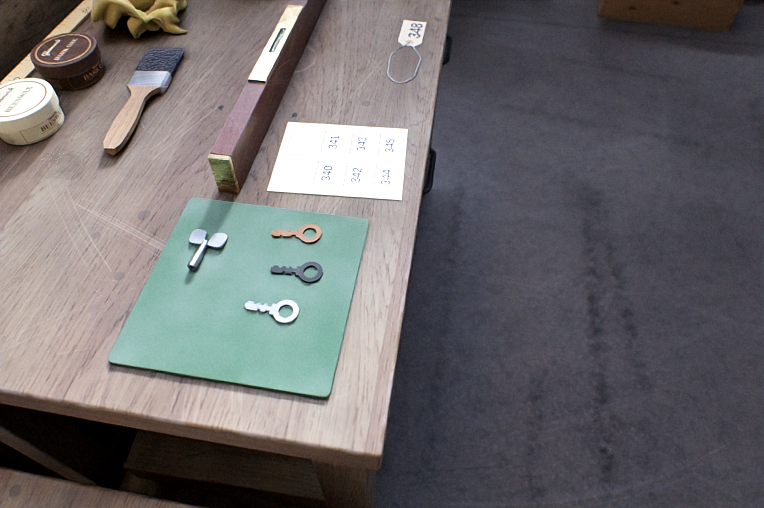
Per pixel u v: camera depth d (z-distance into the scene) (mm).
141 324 473
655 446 1256
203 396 436
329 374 445
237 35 779
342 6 833
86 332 472
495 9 2529
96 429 1111
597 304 1503
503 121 2005
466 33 2391
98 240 538
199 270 510
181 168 603
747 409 1312
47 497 520
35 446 758
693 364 1388
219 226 545
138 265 519
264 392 439
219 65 731
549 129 1978
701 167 1857
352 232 541
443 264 1587
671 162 1872
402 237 542
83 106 674
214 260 518
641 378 1364
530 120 2010
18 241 536
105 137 637
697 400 1327
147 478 941
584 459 1237
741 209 1734
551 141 1936
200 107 673
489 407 1315
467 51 2300
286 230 542
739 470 1220
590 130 1976
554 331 1448
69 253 527
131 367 452
